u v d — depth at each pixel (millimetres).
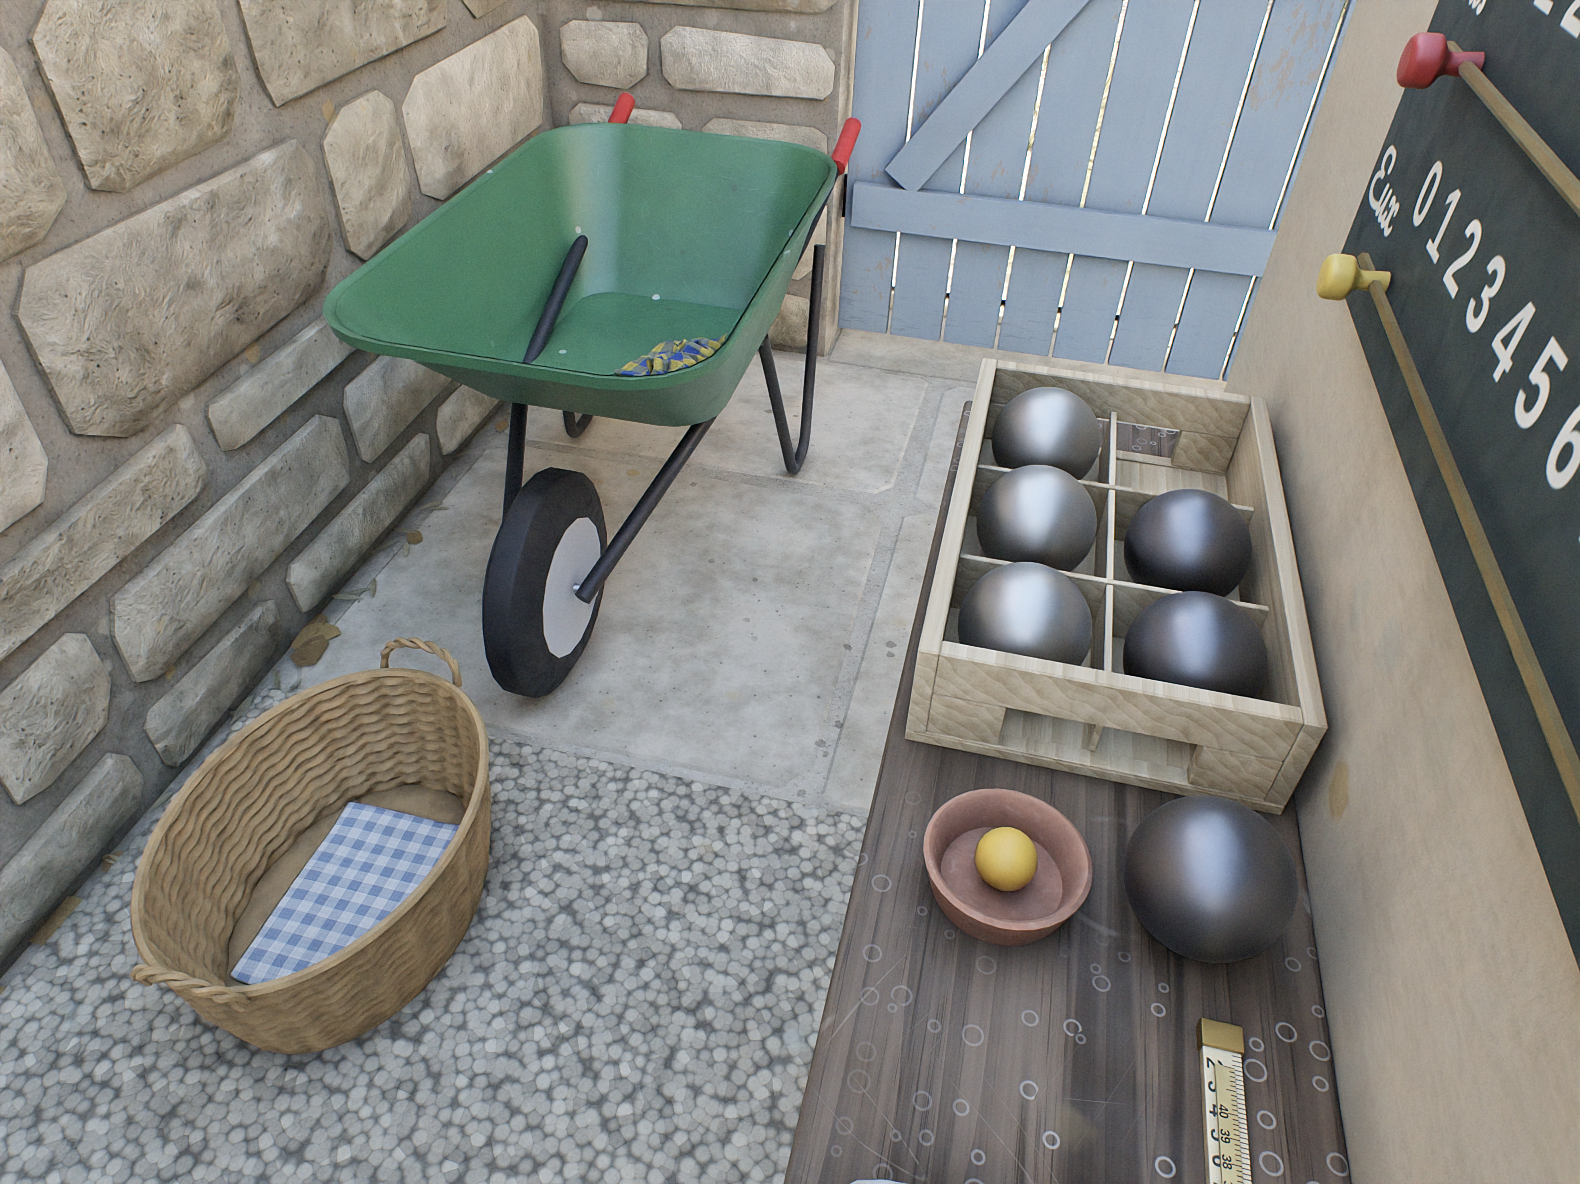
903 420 2256
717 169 1881
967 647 546
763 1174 1113
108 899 1335
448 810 1444
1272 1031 468
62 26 1105
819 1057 453
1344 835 494
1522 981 334
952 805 525
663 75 2138
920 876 523
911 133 2146
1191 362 2308
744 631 1746
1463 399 419
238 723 1560
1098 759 570
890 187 2209
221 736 1551
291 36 1427
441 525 1936
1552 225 374
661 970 1284
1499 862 359
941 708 567
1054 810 524
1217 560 619
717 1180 1108
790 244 1531
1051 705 546
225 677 1535
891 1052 456
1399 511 500
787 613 1782
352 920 1307
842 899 1365
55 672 1243
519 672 1460
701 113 2174
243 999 1035
